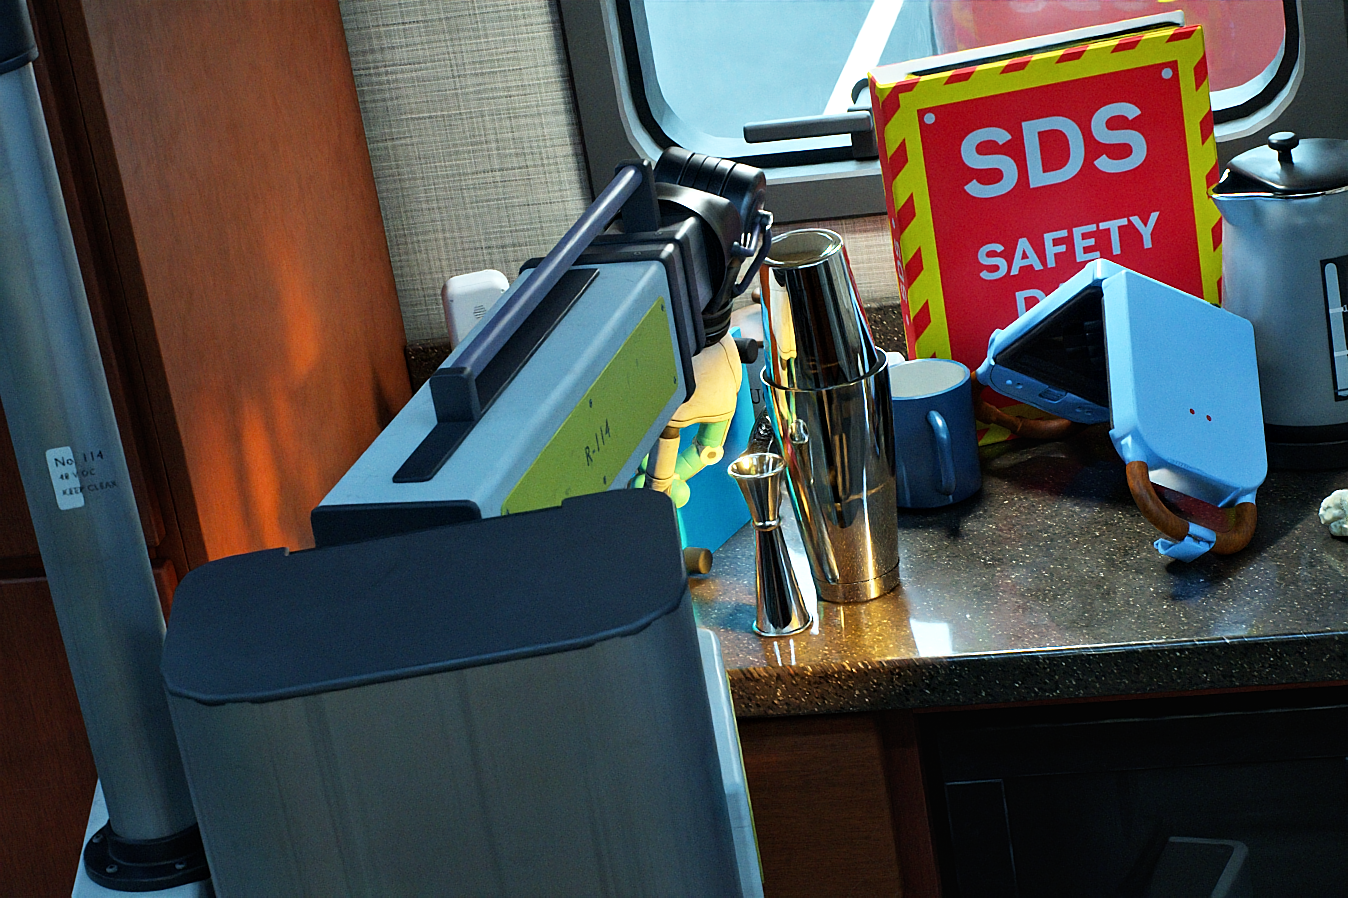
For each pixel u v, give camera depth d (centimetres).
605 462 180.7
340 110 273.4
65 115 223.0
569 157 277.4
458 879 143.5
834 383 226.2
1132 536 236.9
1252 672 219.5
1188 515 238.7
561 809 142.5
